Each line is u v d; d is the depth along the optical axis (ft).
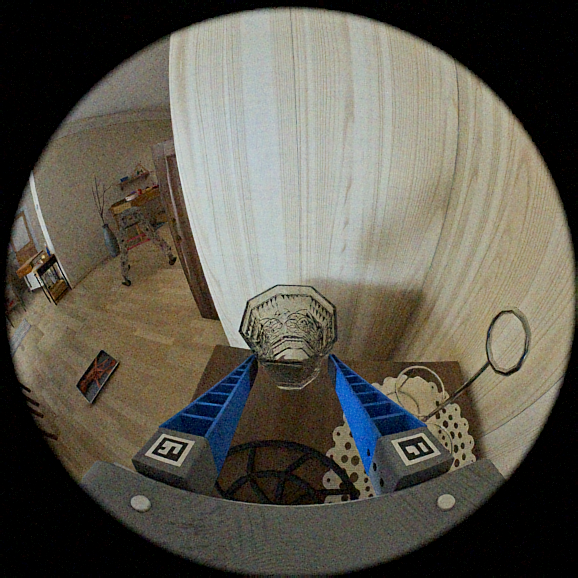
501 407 0.512
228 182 1.358
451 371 0.863
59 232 5.425
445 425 0.653
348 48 0.616
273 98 0.938
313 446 0.687
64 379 3.167
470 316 0.927
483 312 0.807
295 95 0.913
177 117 1.030
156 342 4.489
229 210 1.502
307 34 0.574
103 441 2.326
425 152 0.978
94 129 5.234
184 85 0.854
